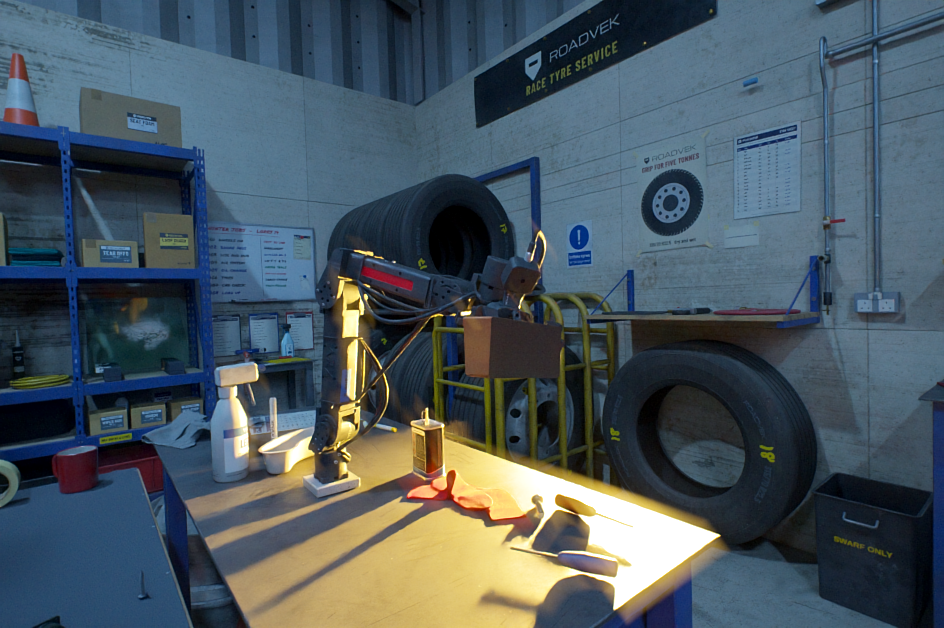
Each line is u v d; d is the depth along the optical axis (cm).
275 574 65.7
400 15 486.7
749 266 247.5
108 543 91.9
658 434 284.0
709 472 268.3
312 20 430.7
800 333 231.3
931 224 193.9
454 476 92.6
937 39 190.5
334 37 434.6
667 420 286.5
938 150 191.5
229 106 377.3
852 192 213.3
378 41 462.0
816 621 184.2
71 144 270.4
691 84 266.9
